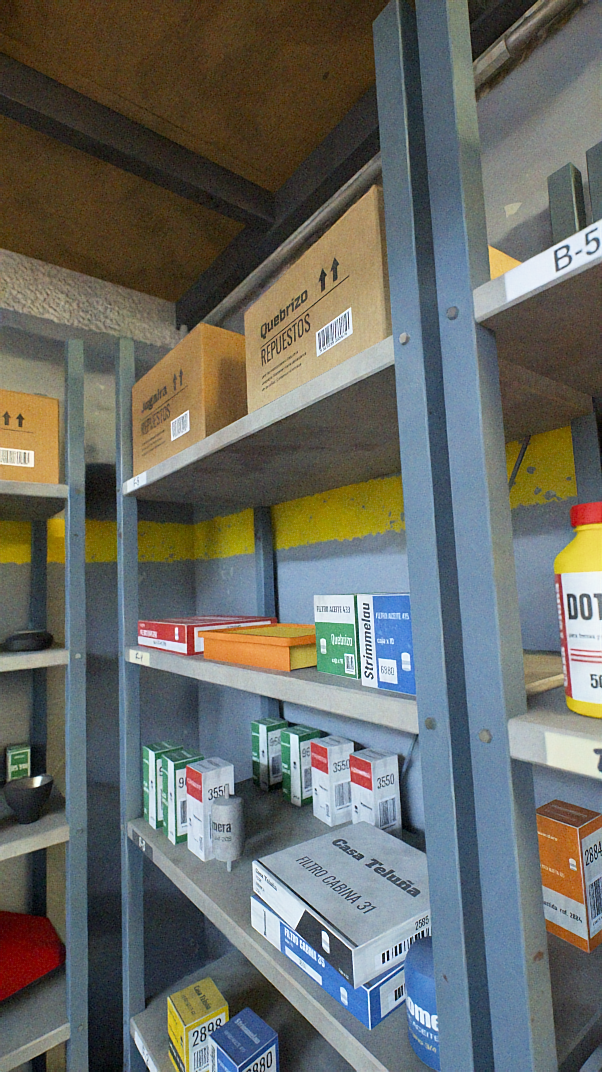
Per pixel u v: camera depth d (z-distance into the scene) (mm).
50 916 1415
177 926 1621
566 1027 541
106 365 1666
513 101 868
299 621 1306
